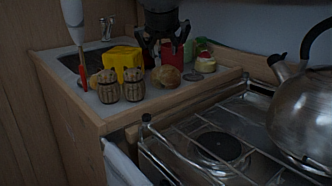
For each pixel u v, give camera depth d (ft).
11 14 3.314
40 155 4.256
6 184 4.077
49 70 2.669
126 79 1.928
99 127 1.615
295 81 1.413
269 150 1.637
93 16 4.021
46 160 4.361
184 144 1.723
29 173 4.217
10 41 3.405
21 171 4.119
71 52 3.624
